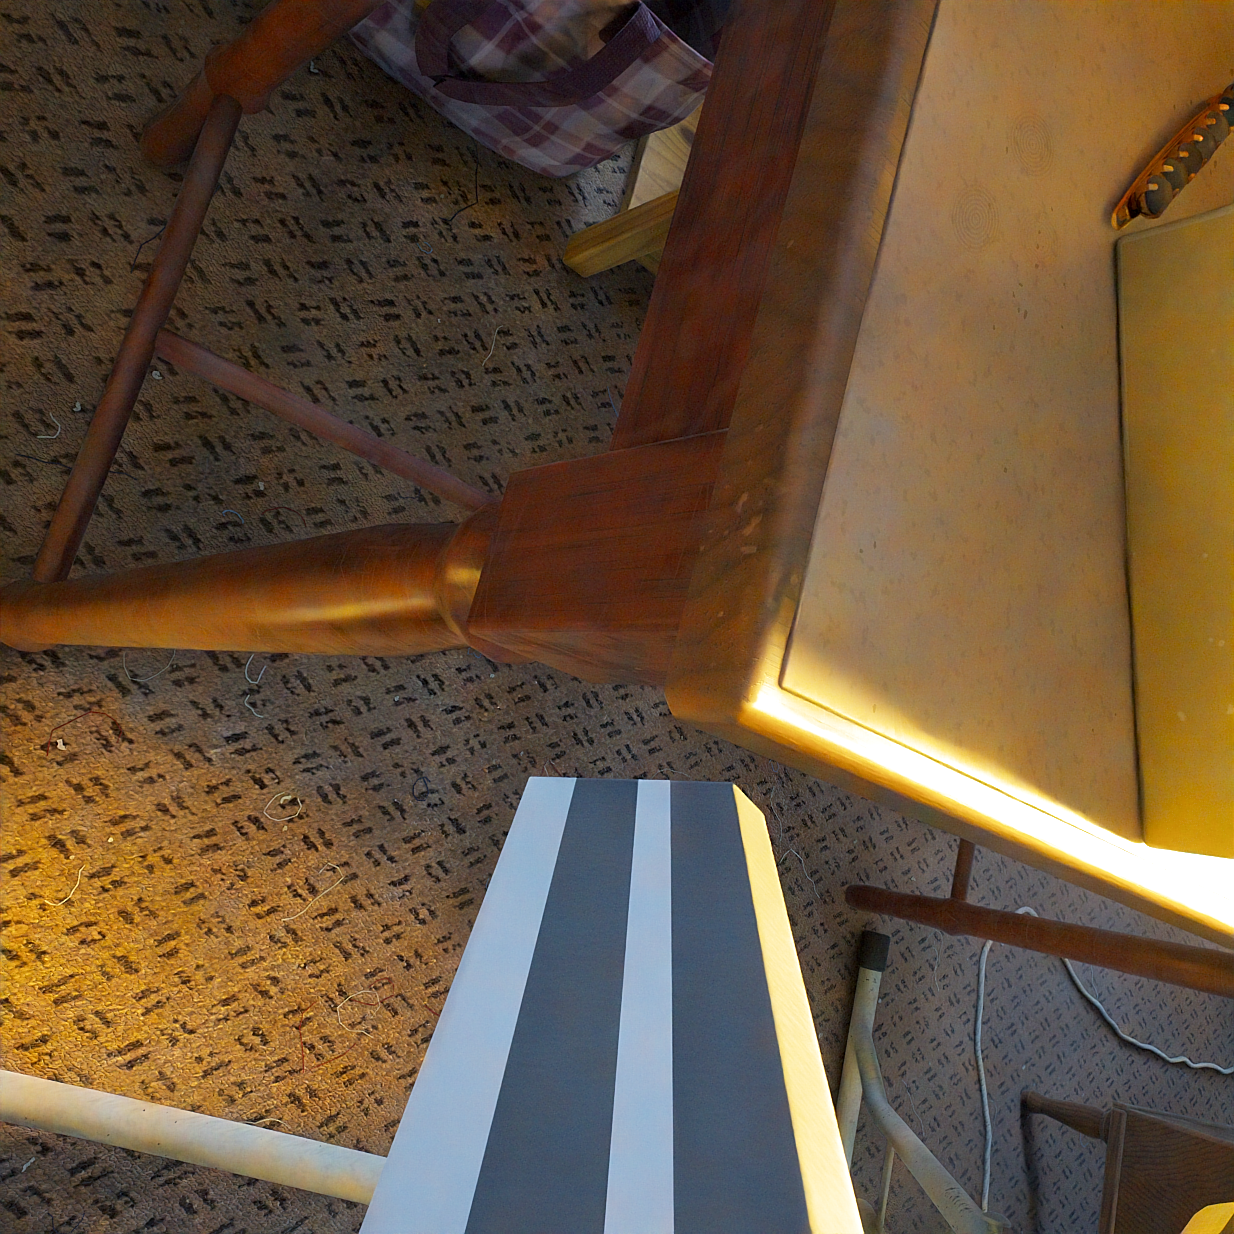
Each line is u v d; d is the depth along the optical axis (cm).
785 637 17.6
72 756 78.3
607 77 82.9
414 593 31.4
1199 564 23.5
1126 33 24.7
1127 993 176.3
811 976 128.4
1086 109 23.6
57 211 78.4
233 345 86.0
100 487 66.3
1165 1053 183.8
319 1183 66.3
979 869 151.0
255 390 72.1
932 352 20.0
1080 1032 166.9
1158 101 25.7
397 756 94.4
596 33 84.5
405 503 95.2
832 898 131.1
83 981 78.7
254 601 38.4
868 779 19.5
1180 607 23.8
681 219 29.3
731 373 25.7
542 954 5.0
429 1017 96.1
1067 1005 164.7
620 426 28.1
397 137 95.4
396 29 88.4
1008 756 21.5
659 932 5.2
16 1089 67.7
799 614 17.7
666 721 114.4
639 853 6.1
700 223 28.6
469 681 99.1
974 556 20.8
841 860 132.3
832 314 18.7
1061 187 23.0
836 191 19.4
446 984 97.2
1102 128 24.0
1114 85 24.4
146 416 81.8
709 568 18.4
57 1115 67.1
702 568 18.5
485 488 100.5
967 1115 147.8
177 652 82.9
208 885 84.2
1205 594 23.4
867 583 18.8
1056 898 163.5
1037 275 22.4
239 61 69.1
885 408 19.2
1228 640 23.2
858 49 20.3
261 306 87.5
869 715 18.8
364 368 93.0
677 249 29.0
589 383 108.5
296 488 89.0
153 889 81.6
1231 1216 21.2
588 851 6.2
